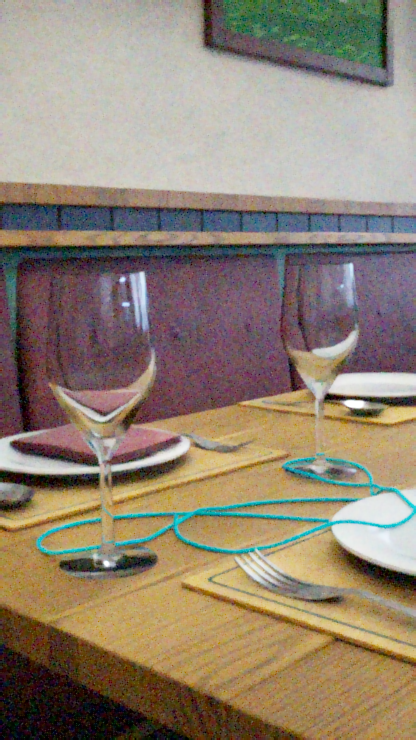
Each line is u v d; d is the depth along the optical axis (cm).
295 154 199.1
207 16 174.4
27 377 143.1
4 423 138.5
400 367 221.4
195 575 58.0
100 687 49.1
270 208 190.1
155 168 168.8
